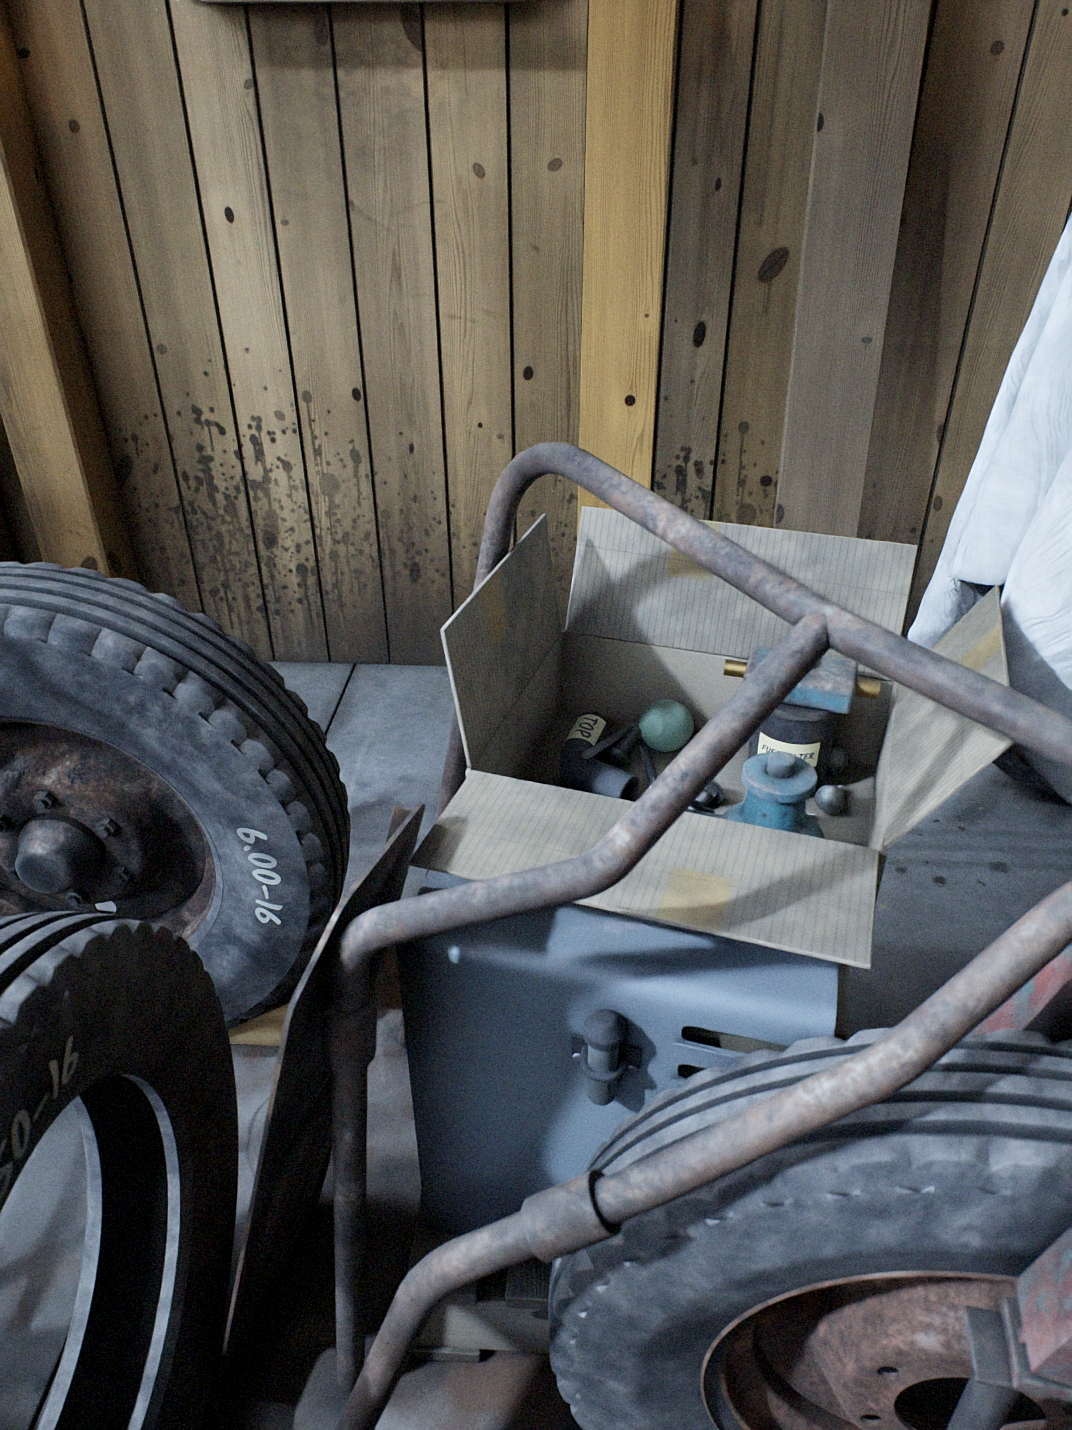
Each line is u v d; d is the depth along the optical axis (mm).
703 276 1943
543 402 2090
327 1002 761
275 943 1338
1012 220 1861
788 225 1888
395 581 2327
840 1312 807
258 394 2114
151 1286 1122
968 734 844
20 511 2287
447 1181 1060
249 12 1758
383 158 1866
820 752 1060
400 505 2227
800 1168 653
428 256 1952
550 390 2076
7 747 1301
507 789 924
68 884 1284
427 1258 705
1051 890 1776
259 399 2120
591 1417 869
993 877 1805
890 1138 640
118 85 1828
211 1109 1057
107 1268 1106
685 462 2138
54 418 2022
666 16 1649
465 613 926
